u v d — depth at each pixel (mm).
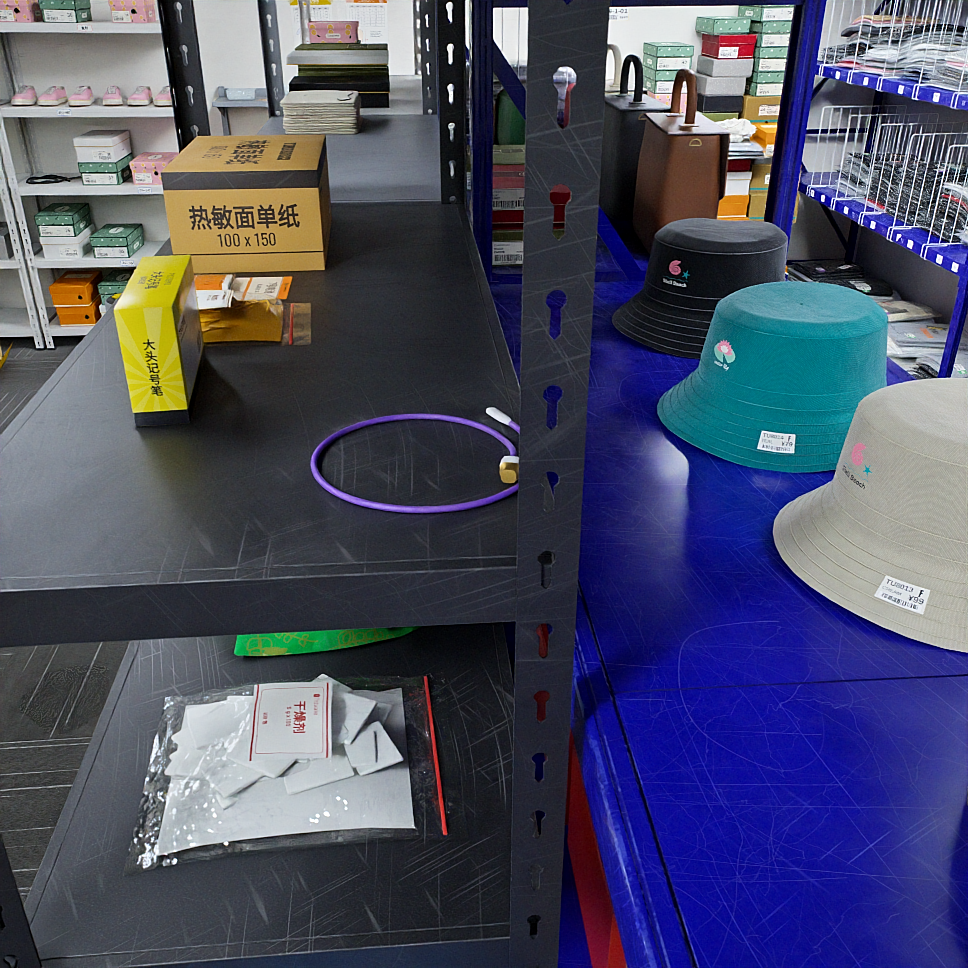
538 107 441
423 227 1304
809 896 510
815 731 620
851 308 973
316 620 565
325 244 1147
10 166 4836
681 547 818
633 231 1818
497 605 570
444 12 1321
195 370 787
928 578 709
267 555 569
